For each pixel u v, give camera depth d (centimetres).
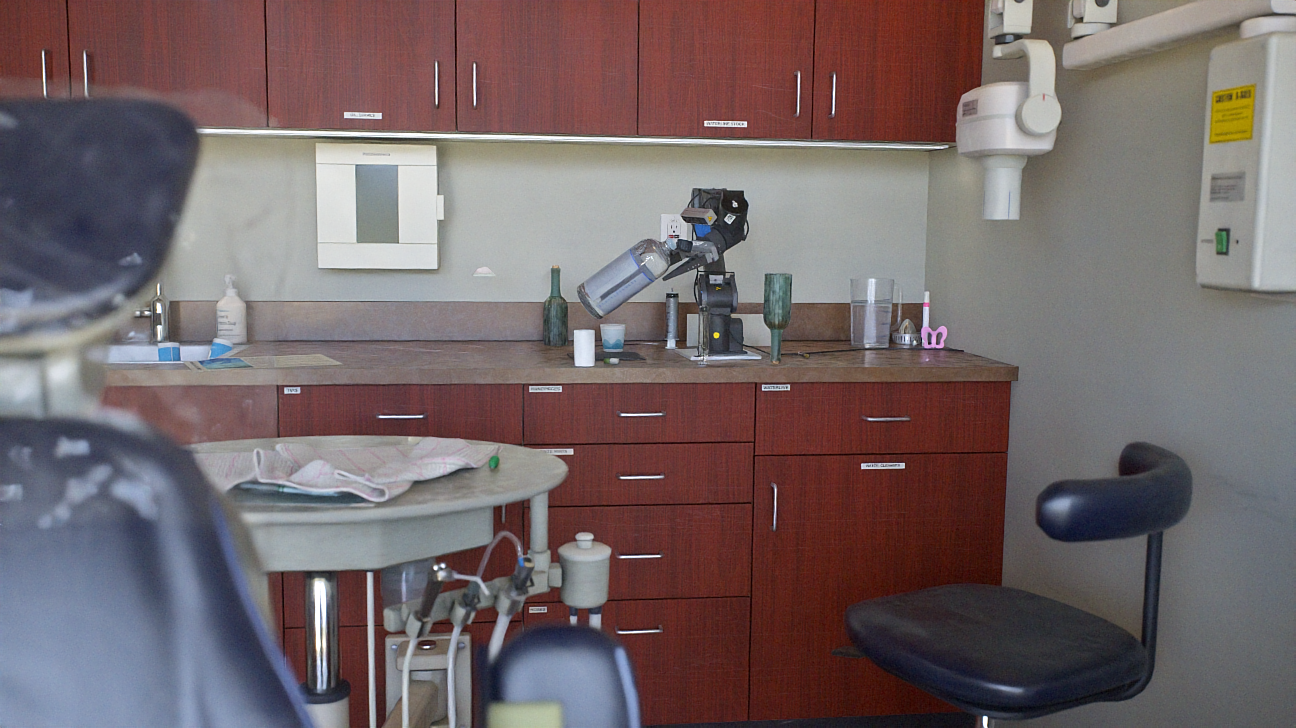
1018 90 204.0
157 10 254.3
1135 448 178.5
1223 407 186.6
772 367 252.9
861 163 311.3
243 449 186.5
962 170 291.0
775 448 258.1
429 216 288.2
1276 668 174.1
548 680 71.7
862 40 274.3
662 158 304.5
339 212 285.4
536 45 265.1
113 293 58.4
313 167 293.8
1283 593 172.4
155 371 236.9
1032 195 253.0
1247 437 180.6
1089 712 229.3
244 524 65.6
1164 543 203.2
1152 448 175.2
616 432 253.3
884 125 277.3
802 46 272.7
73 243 59.4
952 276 297.7
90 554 56.2
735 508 258.6
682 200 306.4
